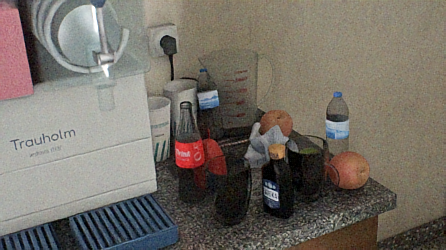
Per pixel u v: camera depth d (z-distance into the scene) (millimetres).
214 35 1621
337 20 1797
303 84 1815
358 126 1977
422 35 1980
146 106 1117
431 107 2112
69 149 1073
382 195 1187
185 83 1505
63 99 1039
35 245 1028
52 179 1077
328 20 1782
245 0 1631
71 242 1095
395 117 2044
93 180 1115
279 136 1338
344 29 1821
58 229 1138
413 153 2145
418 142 2139
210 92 1425
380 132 2034
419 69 2024
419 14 1943
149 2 1506
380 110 2001
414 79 2028
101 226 1073
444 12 1993
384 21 1884
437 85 2090
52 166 1069
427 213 2292
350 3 1799
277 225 1109
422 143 2151
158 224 1129
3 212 1054
